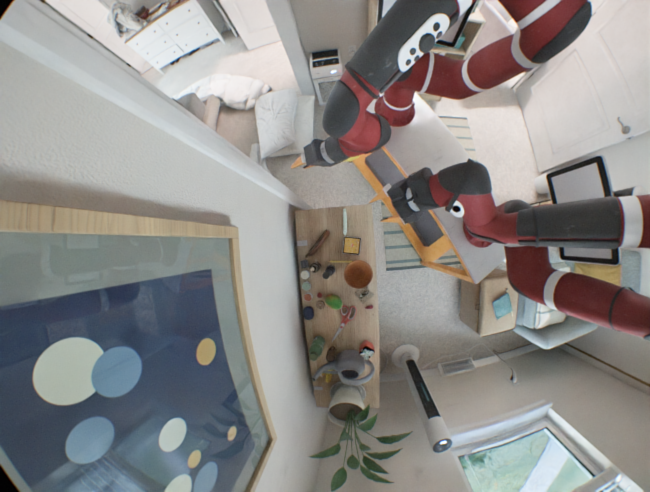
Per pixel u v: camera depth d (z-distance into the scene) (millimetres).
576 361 914
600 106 590
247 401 321
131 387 119
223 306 317
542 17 97
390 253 1553
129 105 133
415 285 1537
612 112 518
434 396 1178
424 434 857
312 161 495
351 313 794
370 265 785
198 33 1457
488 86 318
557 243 226
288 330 662
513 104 1389
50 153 69
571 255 301
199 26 1368
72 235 91
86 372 82
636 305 115
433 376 1422
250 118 1686
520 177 1410
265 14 1258
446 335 1506
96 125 107
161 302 188
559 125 990
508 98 1394
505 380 1097
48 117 60
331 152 469
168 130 203
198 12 1189
